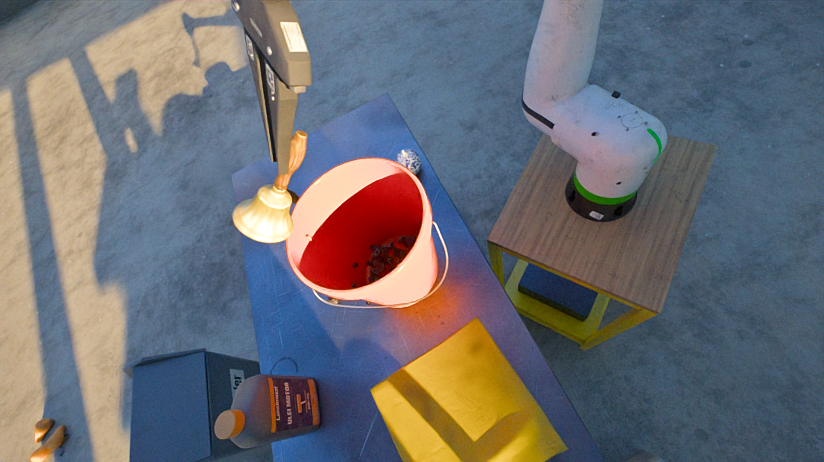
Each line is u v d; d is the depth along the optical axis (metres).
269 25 0.250
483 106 2.093
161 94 3.165
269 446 1.413
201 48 3.370
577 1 0.514
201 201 2.362
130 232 2.406
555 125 0.668
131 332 2.004
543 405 0.608
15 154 3.369
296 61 0.252
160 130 2.896
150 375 1.116
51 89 3.847
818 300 1.256
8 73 4.416
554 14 0.545
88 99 3.500
